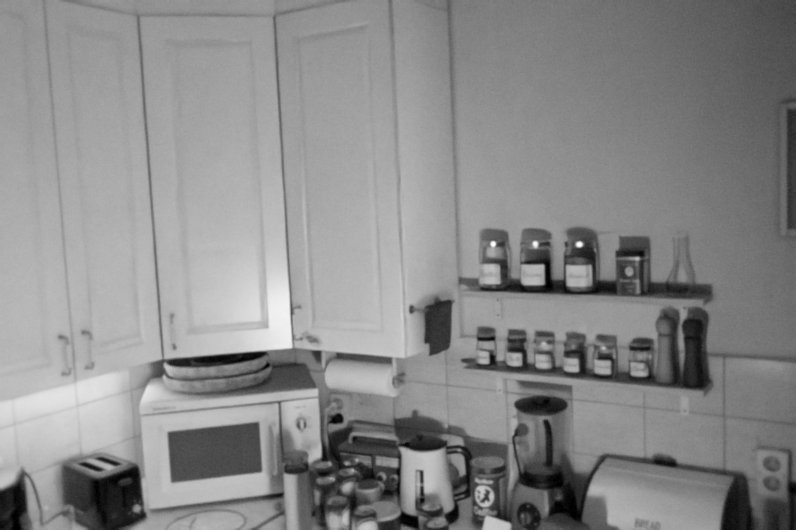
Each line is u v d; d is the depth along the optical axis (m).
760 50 1.894
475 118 2.325
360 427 2.667
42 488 2.317
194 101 2.241
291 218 2.311
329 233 2.240
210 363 2.418
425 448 2.145
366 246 2.174
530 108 2.228
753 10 1.893
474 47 2.303
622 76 2.079
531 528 2.030
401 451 2.194
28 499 2.279
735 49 1.923
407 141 2.142
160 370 2.688
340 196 2.205
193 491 2.336
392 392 2.254
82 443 2.430
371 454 2.406
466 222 2.376
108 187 2.114
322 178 2.234
